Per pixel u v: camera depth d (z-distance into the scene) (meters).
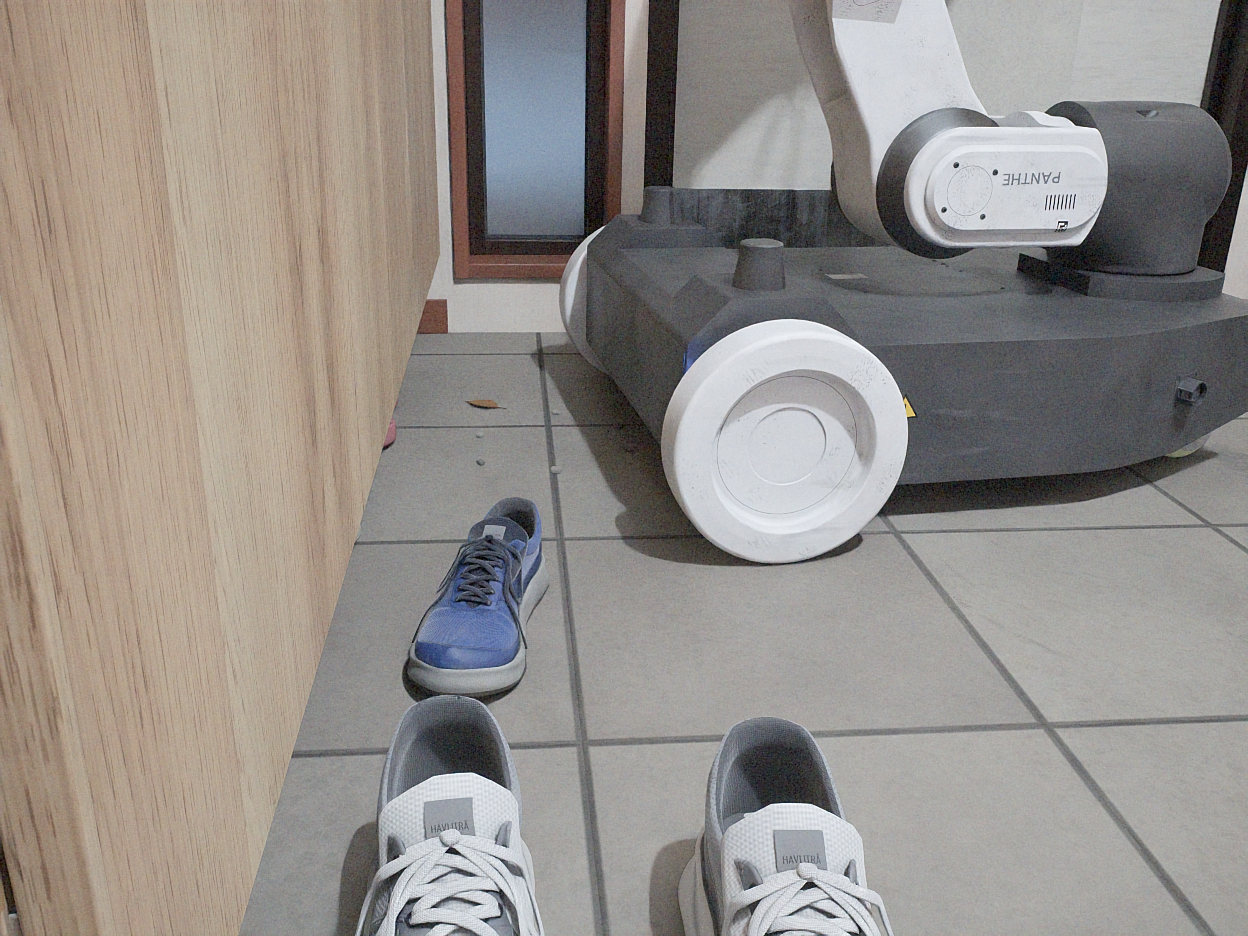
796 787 0.559
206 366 0.335
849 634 0.824
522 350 1.541
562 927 0.548
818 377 0.891
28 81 0.213
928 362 0.959
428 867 0.449
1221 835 0.623
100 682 0.246
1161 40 1.644
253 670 0.390
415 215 1.097
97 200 0.248
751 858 0.462
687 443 0.869
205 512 0.332
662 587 0.888
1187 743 0.705
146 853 0.275
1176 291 1.126
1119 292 1.133
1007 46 1.539
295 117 0.482
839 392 0.900
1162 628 0.843
